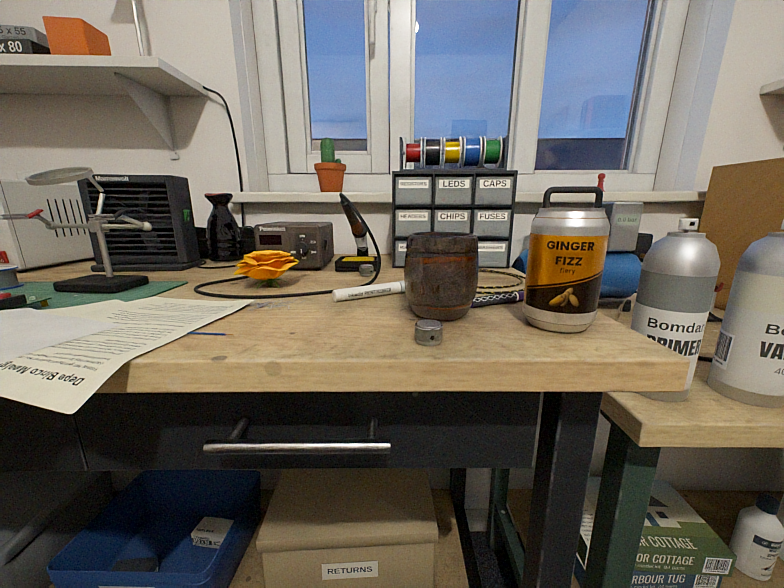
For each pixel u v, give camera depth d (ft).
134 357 0.887
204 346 0.955
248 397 1.085
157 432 1.116
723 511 3.106
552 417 1.156
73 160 2.704
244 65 2.686
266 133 3.046
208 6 2.445
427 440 1.127
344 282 1.759
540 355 0.896
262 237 2.009
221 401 1.088
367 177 3.142
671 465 3.442
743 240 2.257
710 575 2.395
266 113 3.005
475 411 1.099
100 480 2.896
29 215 1.464
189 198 2.154
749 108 2.620
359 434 1.121
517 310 1.284
